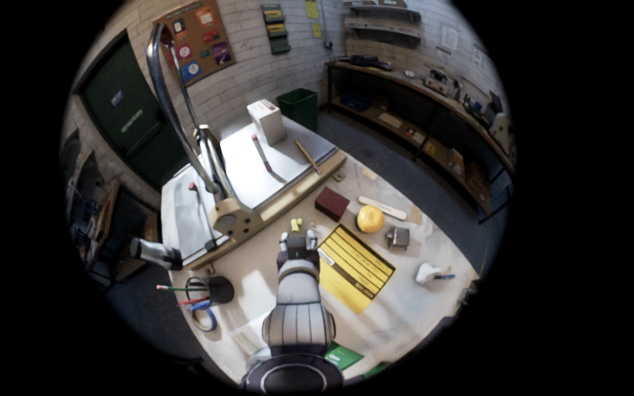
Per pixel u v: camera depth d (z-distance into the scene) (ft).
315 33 3.915
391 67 3.254
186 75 2.601
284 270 0.353
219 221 0.646
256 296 0.698
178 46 1.901
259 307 0.629
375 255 0.746
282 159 1.378
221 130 4.430
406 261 0.612
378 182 1.148
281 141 1.570
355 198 1.107
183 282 0.738
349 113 6.534
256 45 3.264
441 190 2.745
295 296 0.237
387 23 2.519
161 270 2.576
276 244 0.982
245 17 2.386
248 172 1.348
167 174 4.220
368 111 5.213
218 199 0.761
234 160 1.512
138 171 3.116
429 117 3.701
